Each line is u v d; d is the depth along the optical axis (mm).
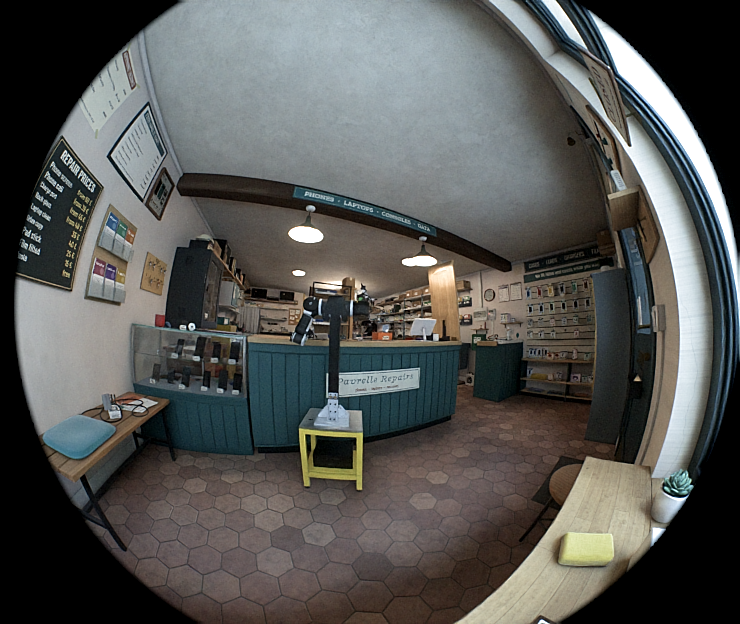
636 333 687
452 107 845
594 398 1075
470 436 1677
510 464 1091
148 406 652
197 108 610
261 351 1323
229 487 746
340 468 1035
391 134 1133
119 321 684
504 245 2725
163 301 1310
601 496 147
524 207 1731
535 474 883
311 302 1229
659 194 138
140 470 462
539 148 956
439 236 2455
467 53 462
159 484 471
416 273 4559
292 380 1395
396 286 5927
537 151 991
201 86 472
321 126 1044
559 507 507
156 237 1042
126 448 495
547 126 745
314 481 1025
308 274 4872
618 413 823
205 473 773
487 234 2478
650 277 315
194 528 347
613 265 1654
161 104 423
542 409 1987
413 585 311
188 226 1597
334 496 903
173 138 741
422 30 379
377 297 7881
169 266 1356
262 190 1518
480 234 2508
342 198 1868
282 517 652
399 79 697
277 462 1158
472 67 539
